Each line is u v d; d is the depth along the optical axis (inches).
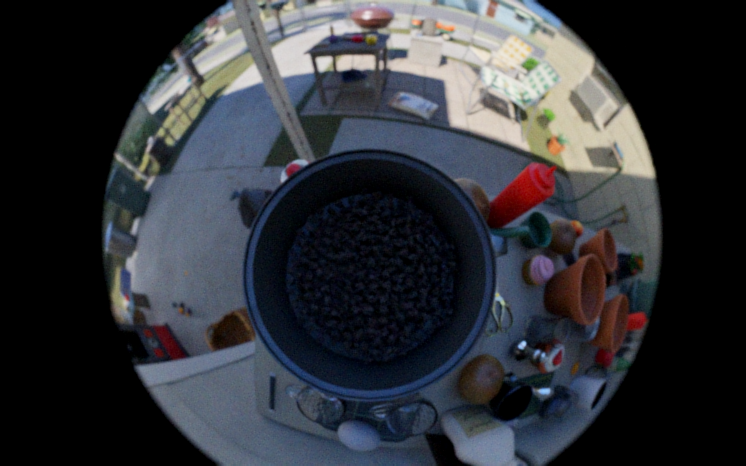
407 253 10.20
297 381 10.55
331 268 10.27
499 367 8.75
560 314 10.06
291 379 10.56
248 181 50.51
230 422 6.68
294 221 10.49
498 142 56.16
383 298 9.51
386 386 6.83
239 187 49.99
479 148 54.65
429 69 69.35
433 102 60.57
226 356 16.89
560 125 54.18
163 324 35.12
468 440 5.86
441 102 60.82
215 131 59.21
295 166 11.75
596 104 25.38
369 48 35.19
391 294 10.06
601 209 36.53
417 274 10.41
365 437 7.62
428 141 54.46
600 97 21.51
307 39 89.51
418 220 11.57
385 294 10.35
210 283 41.64
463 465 5.00
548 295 11.52
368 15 39.43
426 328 9.62
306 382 6.27
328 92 62.04
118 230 28.01
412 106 55.31
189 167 53.95
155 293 38.13
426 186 9.95
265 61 16.16
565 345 10.78
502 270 12.94
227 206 48.24
